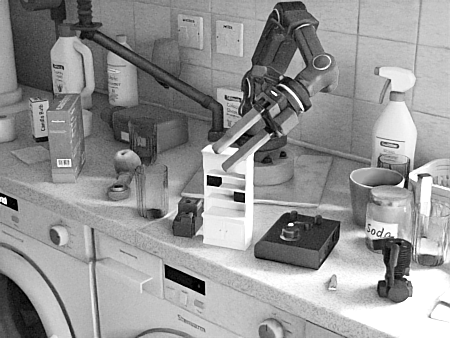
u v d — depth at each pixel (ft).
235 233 4.750
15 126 6.698
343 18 5.925
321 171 5.900
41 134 6.625
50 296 6.218
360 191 4.922
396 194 4.649
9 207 6.330
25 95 8.489
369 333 3.990
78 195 5.578
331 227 4.738
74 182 5.785
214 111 5.831
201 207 5.040
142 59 5.769
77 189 5.681
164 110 6.649
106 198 5.525
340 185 5.725
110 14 7.660
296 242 4.553
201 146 6.532
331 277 4.454
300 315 4.277
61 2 7.886
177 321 5.316
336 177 5.871
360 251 4.750
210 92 7.065
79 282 5.987
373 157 5.595
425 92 5.647
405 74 5.296
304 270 4.532
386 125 5.442
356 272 4.507
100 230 5.295
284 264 4.601
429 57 5.549
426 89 5.635
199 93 5.808
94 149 6.478
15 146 6.557
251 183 4.702
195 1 6.872
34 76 8.843
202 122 7.139
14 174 5.964
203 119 7.179
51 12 7.923
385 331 3.938
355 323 4.033
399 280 4.185
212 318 5.042
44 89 8.786
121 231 5.141
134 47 7.566
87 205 5.414
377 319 4.041
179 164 6.143
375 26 5.764
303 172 5.883
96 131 6.915
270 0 6.330
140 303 5.539
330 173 5.948
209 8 6.787
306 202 5.362
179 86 5.790
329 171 5.987
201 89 7.129
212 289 4.961
